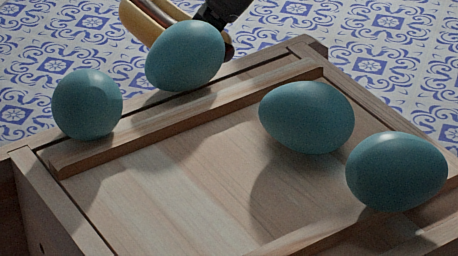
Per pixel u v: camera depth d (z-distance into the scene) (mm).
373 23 1360
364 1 1406
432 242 775
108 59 1309
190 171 852
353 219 781
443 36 1329
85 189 837
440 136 1162
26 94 1253
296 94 835
